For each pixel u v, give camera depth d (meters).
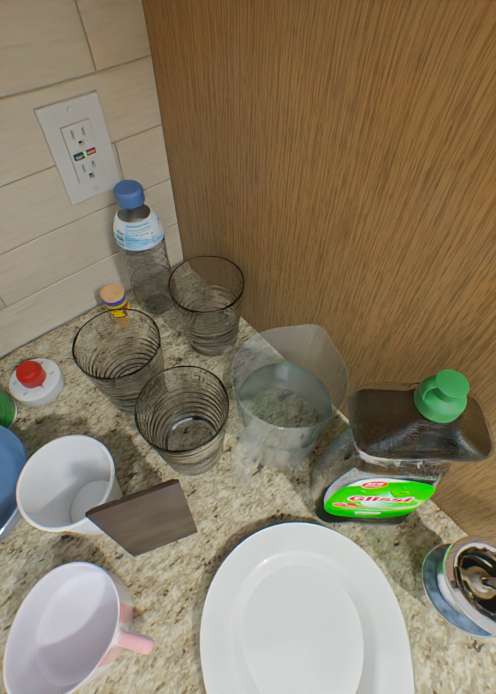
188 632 0.406
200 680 0.387
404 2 0.235
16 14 0.372
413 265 0.323
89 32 0.407
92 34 0.409
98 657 0.393
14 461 0.480
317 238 0.397
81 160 0.475
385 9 0.243
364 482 0.350
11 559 0.443
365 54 0.263
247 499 0.480
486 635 0.369
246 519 0.468
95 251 0.579
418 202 0.290
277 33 0.309
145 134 0.513
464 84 0.229
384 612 0.402
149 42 0.447
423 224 0.296
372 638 0.395
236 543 0.453
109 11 0.408
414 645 0.403
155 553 0.447
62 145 0.451
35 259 0.527
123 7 0.413
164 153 0.548
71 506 0.467
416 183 0.283
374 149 0.295
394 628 0.395
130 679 0.388
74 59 0.412
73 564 0.390
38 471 0.407
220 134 0.433
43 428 0.529
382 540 0.455
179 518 0.394
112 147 0.497
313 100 0.315
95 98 0.442
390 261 0.339
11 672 0.354
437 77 0.238
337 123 0.309
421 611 0.418
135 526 0.366
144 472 0.498
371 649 0.391
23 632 0.377
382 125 0.280
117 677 0.389
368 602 0.408
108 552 0.447
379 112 0.277
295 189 0.385
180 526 0.416
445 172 0.263
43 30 0.386
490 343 0.304
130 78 0.457
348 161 0.320
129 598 0.412
